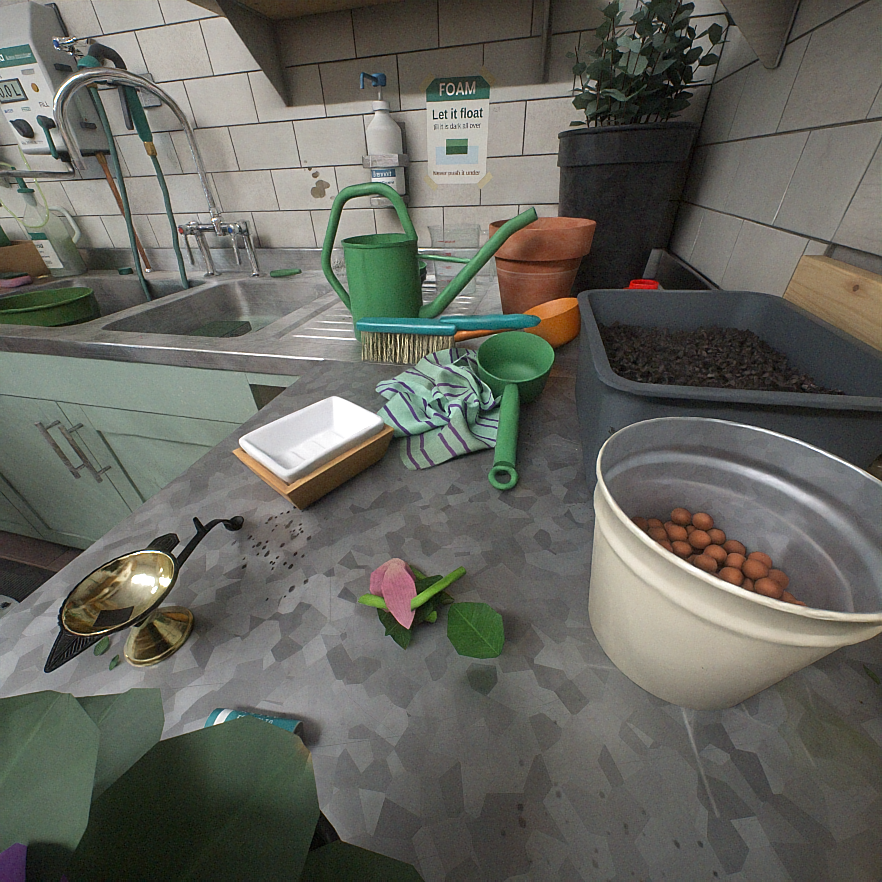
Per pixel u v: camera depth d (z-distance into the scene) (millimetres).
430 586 253
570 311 575
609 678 226
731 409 254
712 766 192
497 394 471
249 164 1094
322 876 76
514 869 166
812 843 169
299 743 82
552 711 214
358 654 243
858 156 373
